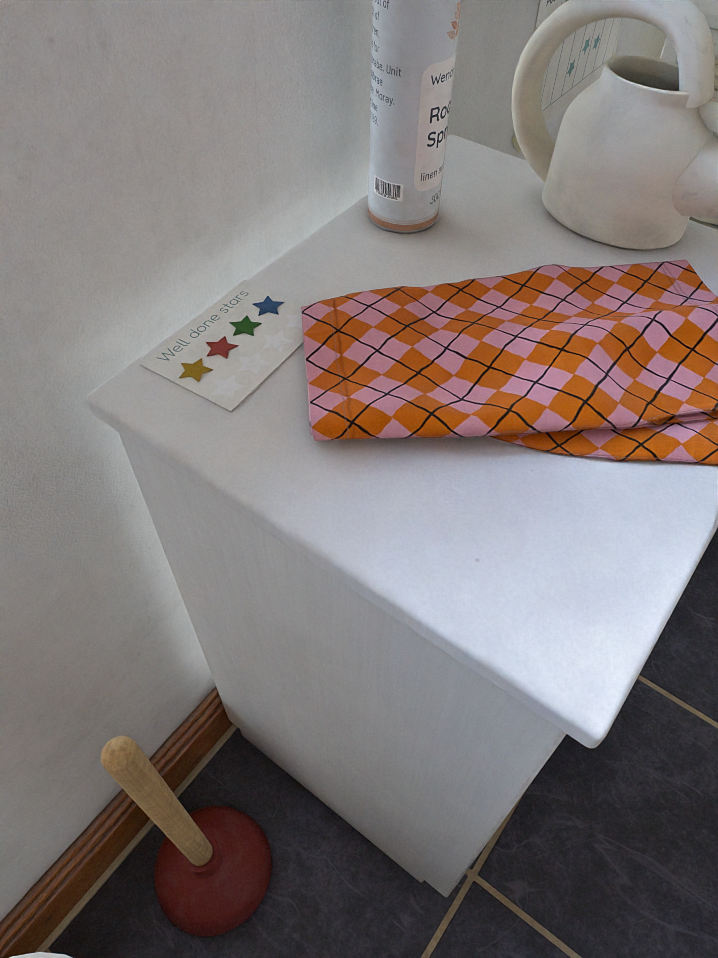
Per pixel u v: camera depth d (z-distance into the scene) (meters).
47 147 0.350
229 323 0.452
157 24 0.365
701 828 0.849
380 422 0.380
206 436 0.395
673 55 0.914
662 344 0.429
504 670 0.314
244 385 0.419
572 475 0.382
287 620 0.486
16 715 0.558
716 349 0.429
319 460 0.386
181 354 0.434
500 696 0.357
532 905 0.798
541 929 0.785
